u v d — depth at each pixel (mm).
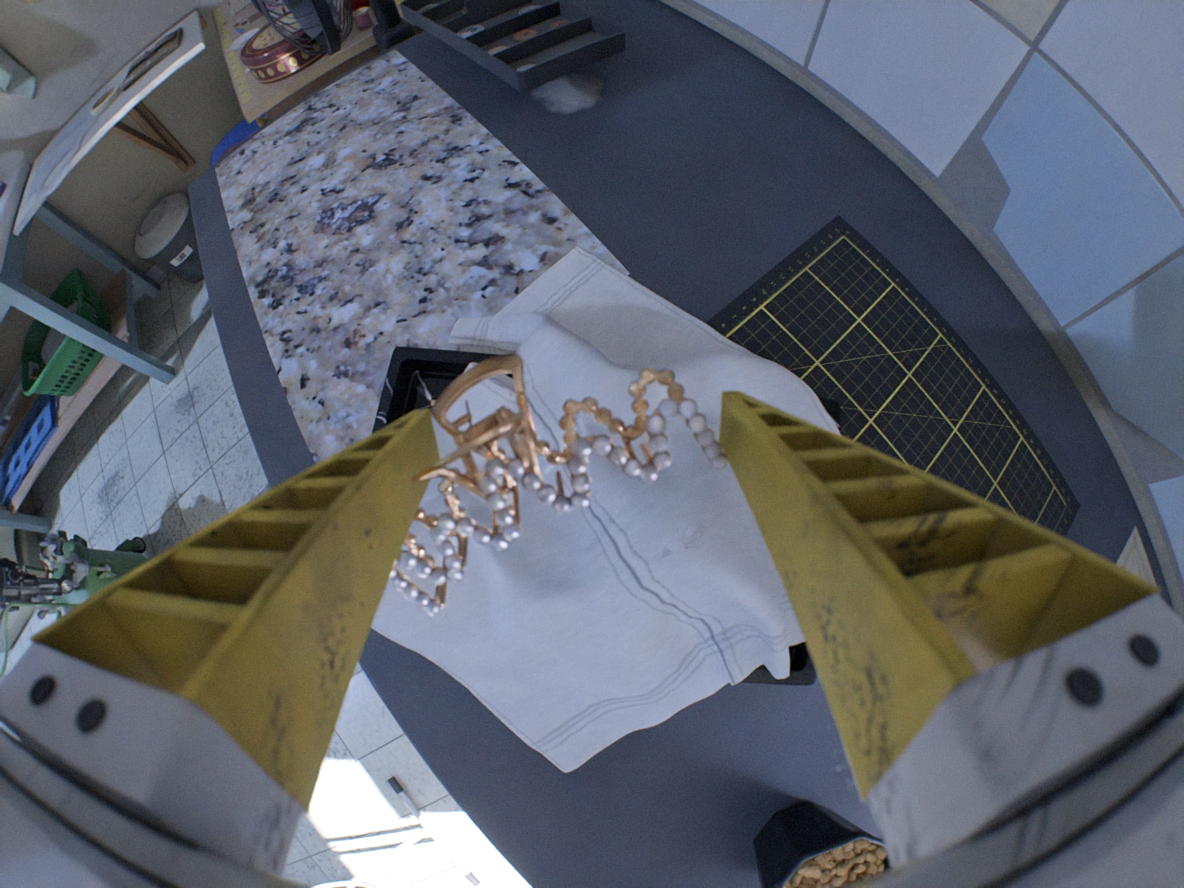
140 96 609
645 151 323
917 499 63
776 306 286
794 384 239
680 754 231
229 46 645
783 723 232
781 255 297
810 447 85
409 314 297
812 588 62
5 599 543
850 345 278
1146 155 120
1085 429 259
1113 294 197
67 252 991
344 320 299
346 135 348
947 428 263
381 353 292
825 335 280
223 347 303
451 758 235
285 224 326
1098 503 245
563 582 199
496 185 319
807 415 232
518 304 292
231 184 348
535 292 293
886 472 70
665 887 210
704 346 277
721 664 198
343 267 310
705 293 292
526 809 226
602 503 199
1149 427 207
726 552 178
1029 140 195
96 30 531
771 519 80
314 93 374
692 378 232
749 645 197
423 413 107
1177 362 164
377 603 75
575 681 228
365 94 363
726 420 107
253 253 322
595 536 201
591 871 215
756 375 240
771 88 342
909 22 208
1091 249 198
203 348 1316
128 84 618
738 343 281
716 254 299
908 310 283
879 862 158
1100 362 234
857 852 163
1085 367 250
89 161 837
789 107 335
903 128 285
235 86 585
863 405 269
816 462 73
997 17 151
